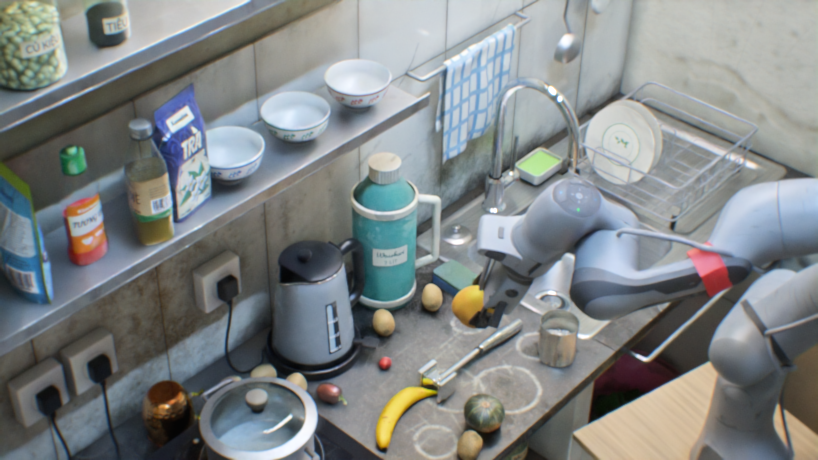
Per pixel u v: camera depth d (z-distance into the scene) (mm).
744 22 2863
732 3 2862
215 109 2106
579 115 3087
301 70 2229
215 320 2347
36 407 2038
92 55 1712
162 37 1754
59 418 2139
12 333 1728
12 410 2046
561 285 2859
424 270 2626
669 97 3104
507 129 2854
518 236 1916
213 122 2115
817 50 2769
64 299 1819
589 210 1829
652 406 2427
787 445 2212
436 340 2458
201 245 2226
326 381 2364
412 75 2458
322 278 2260
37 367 2034
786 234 1771
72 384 2095
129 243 1923
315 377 2356
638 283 1818
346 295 2332
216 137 2075
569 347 2379
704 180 2904
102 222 1869
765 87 2903
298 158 2110
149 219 1886
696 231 2742
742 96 2957
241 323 2411
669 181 2899
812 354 3050
